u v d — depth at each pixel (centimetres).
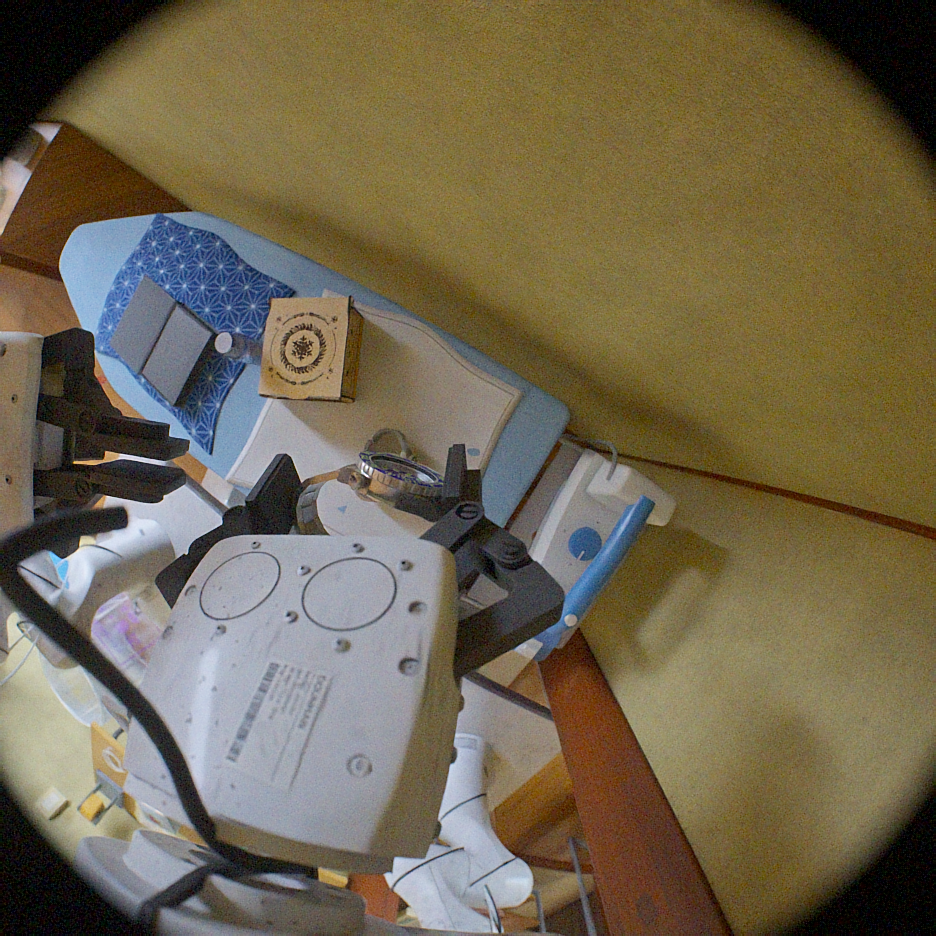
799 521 37.6
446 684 9.9
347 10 10.1
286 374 44.2
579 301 33.7
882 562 24.1
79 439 17.4
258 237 47.6
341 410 50.5
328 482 51.7
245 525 15.1
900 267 8.4
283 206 49.2
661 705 42.4
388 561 12.2
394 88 16.1
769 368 22.9
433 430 50.8
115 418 13.2
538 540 53.8
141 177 60.8
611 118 12.3
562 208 21.5
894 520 23.9
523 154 18.0
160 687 8.2
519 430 51.0
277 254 47.8
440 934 6.1
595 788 41.0
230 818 5.5
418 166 24.4
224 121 25.8
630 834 30.8
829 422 22.3
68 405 11.7
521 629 11.8
